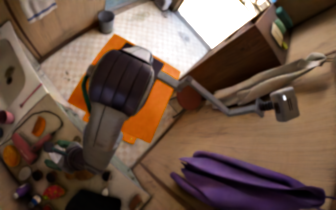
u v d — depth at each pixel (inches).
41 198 19.22
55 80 49.46
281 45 29.22
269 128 20.42
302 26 35.82
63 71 51.38
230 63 39.34
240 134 25.40
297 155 12.94
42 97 23.42
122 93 5.23
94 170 10.81
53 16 35.04
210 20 94.28
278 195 9.20
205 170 18.56
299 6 34.37
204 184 17.74
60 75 50.63
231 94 35.63
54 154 21.91
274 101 13.82
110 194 25.53
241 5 124.48
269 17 32.92
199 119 47.34
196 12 90.05
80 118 51.72
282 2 38.64
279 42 28.92
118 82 5.10
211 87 52.46
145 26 71.07
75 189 22.91
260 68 33.37
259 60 32.08
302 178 10.38
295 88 21.38
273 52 27.90
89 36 58.15
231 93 35.27
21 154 17.67
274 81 23.25
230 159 17.09
